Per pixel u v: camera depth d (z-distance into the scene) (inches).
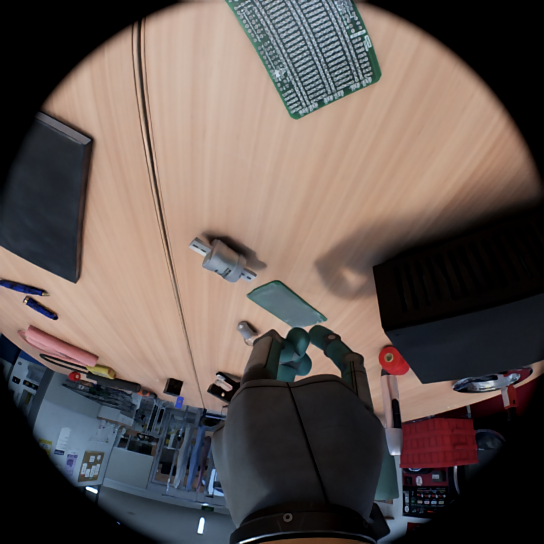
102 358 25.49
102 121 5.91
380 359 14.05
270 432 4.02
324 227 7.99
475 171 5.80
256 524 3.02
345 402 4.40
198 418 153.98
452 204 6.68
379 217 7.42
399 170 6.17
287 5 3.77
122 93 5.33
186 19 4.08
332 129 5.63
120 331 17.84
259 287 10.99
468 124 4.97
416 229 7.57
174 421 473.04
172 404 267.80
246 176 6.88
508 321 5.72
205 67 4.85
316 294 11.00
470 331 6.29
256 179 6.92
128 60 4.73
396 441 13.97
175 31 4.28
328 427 4.07
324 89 4.92
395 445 13.88
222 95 5.29
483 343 6.76
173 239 9.27
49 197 7.61
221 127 5.88
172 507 229.52
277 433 4.00
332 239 8.35
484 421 63.57
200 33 4.31
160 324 15.72
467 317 5.77
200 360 20.60
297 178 6.75
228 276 8.77
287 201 7.38
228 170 6.80
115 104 5.55
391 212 7.22
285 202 7.41
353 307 11.48
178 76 5.01
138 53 4.67
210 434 148.46
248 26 4.13
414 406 25.97
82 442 134.39
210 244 9.05
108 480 239.95
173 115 5.73
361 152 5.96
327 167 6.40
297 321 13.00
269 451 3.79
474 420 67.36
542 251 5.80
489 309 5.41
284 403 4.45
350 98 5.04
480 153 5.42
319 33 4.11
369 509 3.54
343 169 6.38
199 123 5.84
